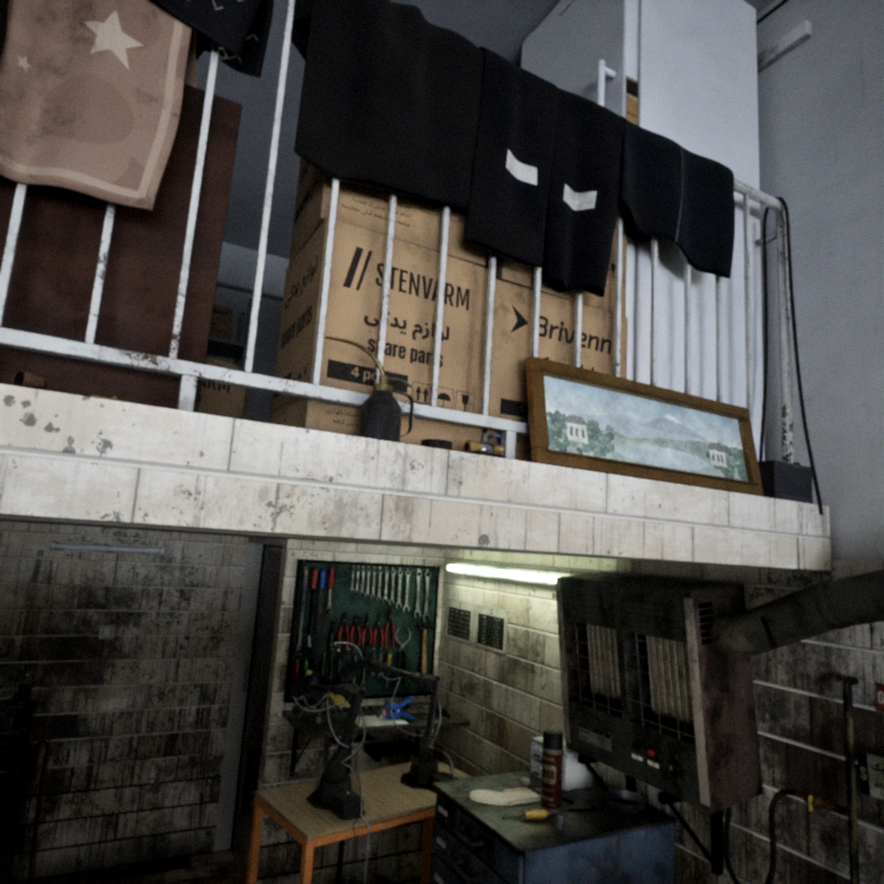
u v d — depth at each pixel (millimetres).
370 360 1289
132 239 1113
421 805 2563
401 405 1260
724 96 2048
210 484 1003
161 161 1063
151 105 1070
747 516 1606
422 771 2785
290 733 3179
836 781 1665
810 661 1766
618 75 1858
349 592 3388
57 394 917
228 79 2738
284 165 3339
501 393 1439
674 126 1911
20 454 887
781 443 1951
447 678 3491
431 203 1409
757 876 1817
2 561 3516
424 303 1367
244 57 1249
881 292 1749
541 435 1358
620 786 2307
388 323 1319
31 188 1043
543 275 1531
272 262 4386
